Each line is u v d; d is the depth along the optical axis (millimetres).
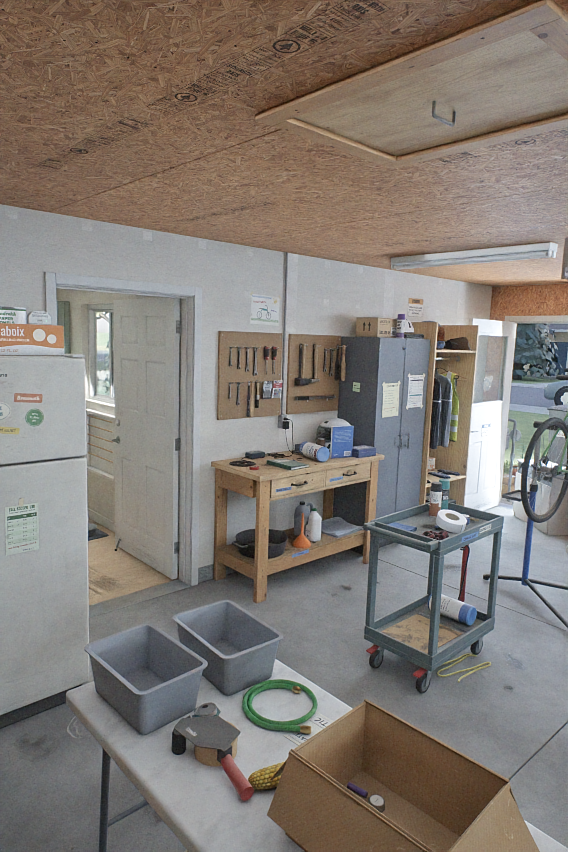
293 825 1171
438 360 5898
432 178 2317
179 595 4081
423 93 1533
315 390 4811
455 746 2655
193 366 4007
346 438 4505
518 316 6292
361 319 4864
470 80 1450
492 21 1170
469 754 2607
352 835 1097
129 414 4621
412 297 5563
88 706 1676
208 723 1530
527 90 1497
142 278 3679
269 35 1267
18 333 2594
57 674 2775
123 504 4823
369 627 3233
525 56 1323
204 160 2182
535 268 4890
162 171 2351
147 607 3887
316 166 2207
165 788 1385
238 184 2507
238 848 1231
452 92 1522
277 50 1329
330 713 1680
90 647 1735
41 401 2557
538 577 4623
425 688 3044
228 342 4157
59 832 2136
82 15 1216
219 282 4070
